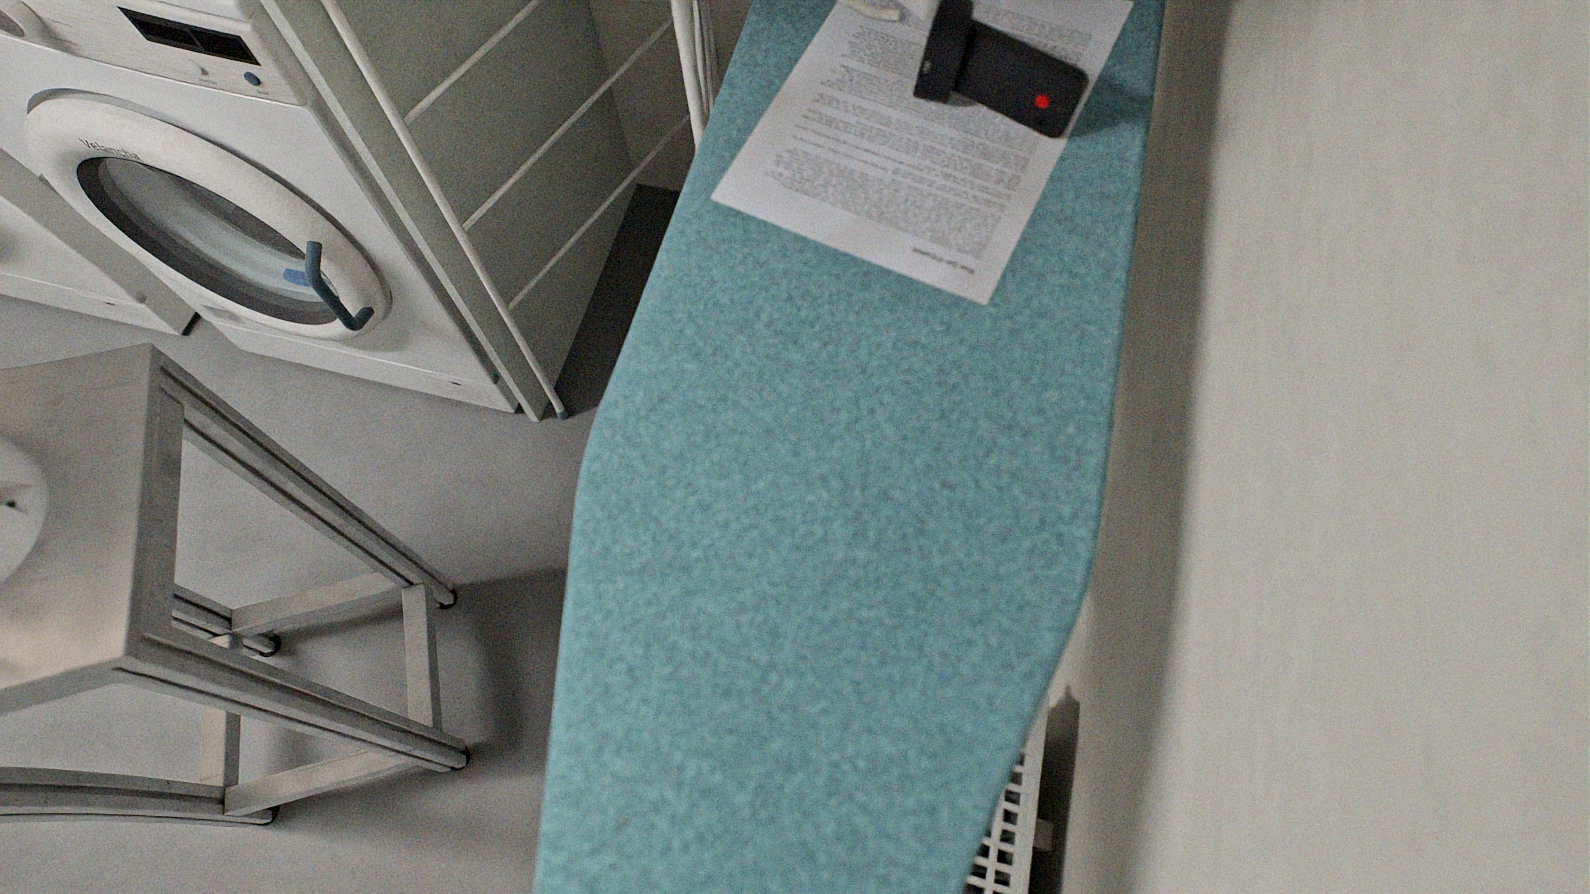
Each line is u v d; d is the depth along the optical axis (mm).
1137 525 733
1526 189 336
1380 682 348
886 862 476
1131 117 693
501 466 1608
